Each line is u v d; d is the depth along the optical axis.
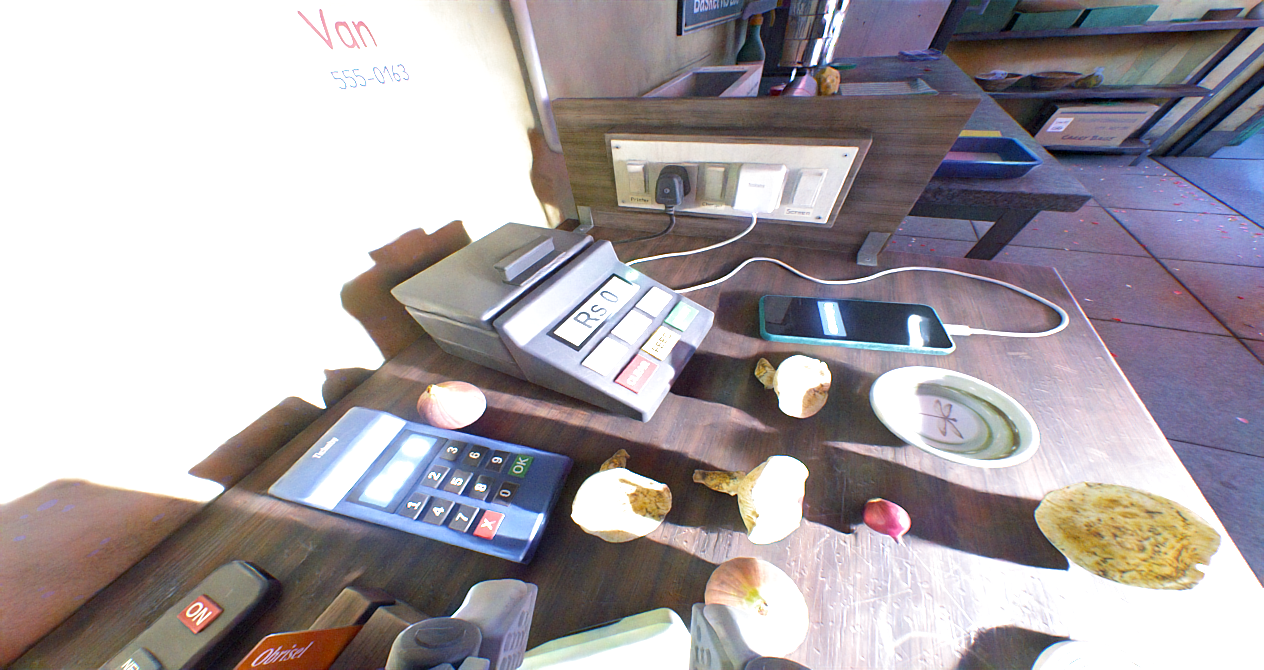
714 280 0.445
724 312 0.400
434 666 0.055
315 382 0.323
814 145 0.352
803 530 0.235
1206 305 1.291
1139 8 1.756
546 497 0.240
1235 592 0.198
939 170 0.530
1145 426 0.271
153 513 0.252
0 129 0.165
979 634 0.193
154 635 0.204
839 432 0.284
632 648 0.111
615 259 0.351
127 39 0.187
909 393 0.296
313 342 0.312
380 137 0.311
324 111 0.270
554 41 0.462
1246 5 1.747
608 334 0.305
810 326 0.361
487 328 0.273
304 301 0.296
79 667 0.208
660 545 0.234
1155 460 0.253
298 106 0.256
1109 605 0.198
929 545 0.224
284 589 0.230
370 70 0.287
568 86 0.513
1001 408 0.274
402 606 0.210
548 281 0.296
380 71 0.294
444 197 0.385
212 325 0.250
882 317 0.364
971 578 0.211
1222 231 1.615
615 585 0.220
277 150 0.253
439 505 0.235
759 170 0.358
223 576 0.224
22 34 0.163
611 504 0.234
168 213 0.217
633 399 0.280
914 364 0.329
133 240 0.208
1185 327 1.221
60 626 0.224
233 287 0.254
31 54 0.166
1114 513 0.208
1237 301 1.294
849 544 0.228
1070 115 2.094
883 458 0.267
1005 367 0.320
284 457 0.301
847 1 0.917
